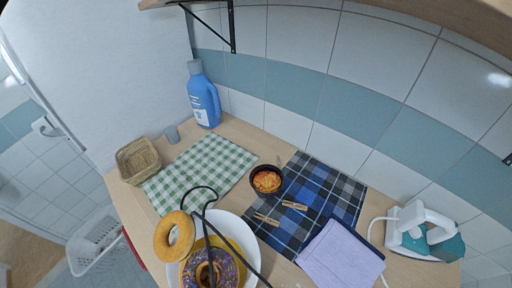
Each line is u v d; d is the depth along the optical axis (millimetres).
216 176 482
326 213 409
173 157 538
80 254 786
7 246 653
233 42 467
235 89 612
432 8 102
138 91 470
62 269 757
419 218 251
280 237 366
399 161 362
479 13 54
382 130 352
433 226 358
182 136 619
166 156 540
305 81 413
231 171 495
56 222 677
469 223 279
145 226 362
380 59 267
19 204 445
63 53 235
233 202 430
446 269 266
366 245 331
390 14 205
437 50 187
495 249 232
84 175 801
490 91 151
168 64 512
